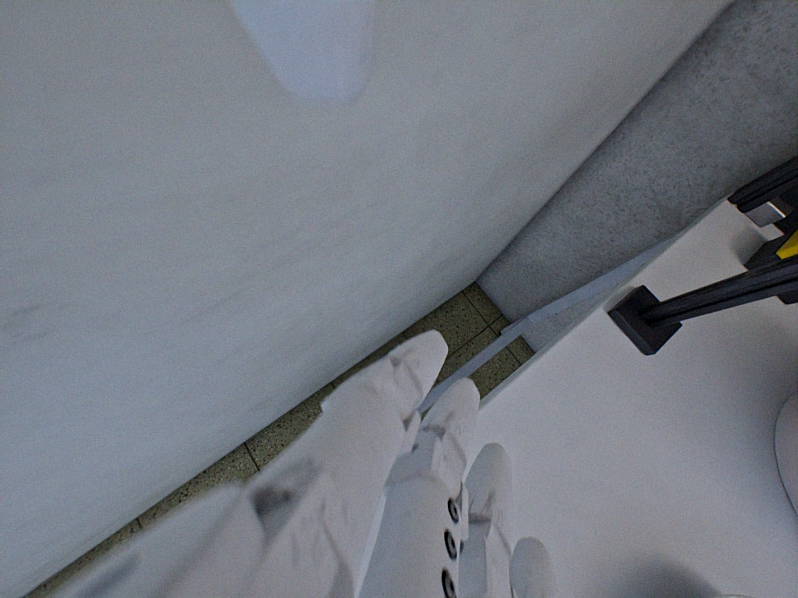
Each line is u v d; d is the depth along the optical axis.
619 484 0.274
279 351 0.400
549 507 0.259
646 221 0.589
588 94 0.334
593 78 0.308
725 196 0.480
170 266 0.165
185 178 0.130
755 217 0.422
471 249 0.636
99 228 0.125
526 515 0.255
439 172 0.267
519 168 0.396
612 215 0.635
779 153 0.414
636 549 0.258
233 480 0.854
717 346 0.343
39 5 0.073
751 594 0.258
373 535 0.234
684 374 0.324
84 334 0.167
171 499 0.820
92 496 0.414
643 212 0.585
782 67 0.377
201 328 0.235
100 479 0.377
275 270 0.233
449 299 1.153
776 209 0.403
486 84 0.206
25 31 0.075
